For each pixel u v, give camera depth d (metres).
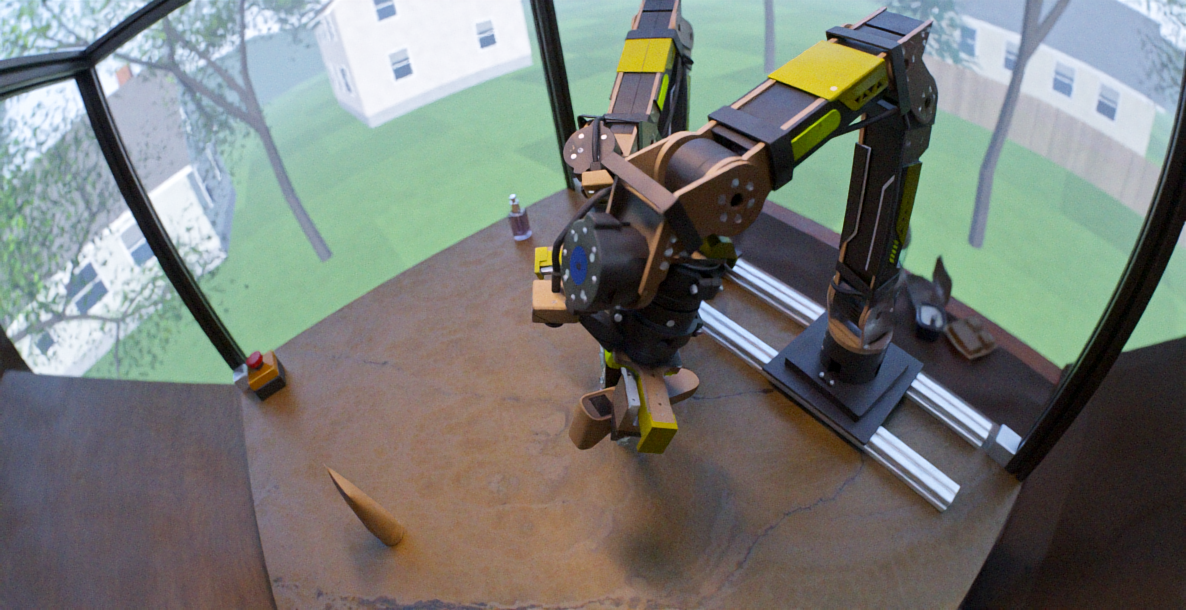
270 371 0.792
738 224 0.324
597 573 0.519
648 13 0.621
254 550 0.857
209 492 0.911
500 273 0.979
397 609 0.501
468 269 1.008
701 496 0.573
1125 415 0.874
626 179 0.316
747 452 0.607
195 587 0.672
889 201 0.411
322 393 0.801
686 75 0.667
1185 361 0.691
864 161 0.422
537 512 0.590
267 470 0.680
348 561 0.554
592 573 0.520
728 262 0.370
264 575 0.816
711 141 0.326
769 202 2.584
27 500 0.460
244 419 0.776
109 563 0.551
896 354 0.611
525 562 0.540
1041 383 1.391
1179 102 0.135
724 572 0.495
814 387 0.615
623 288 0.319
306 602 0.505
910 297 1.887
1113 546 0.607
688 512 0.560
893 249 0.447
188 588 0.658
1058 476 1.001
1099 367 0.312
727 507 0.555
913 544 0.458
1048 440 0.402
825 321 0.702
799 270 2.128
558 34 0.936
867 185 0.436
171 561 0.681
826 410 0.588
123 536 0.633
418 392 0.771
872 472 0.544
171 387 1.115
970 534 0.439
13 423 0.549
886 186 0.409
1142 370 0.905
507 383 0.759
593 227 0.311
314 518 0.607
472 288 0.957
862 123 0.338
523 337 0.831
